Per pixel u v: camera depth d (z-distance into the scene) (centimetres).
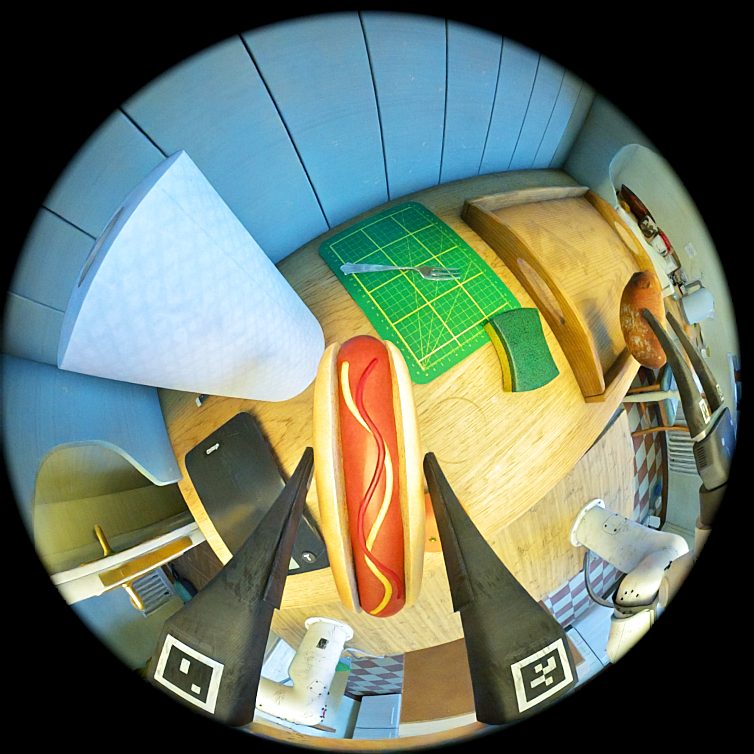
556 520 28.8
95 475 30.3
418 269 24.0
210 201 5.8
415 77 6.3
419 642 27.9
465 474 21.6
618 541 13.4
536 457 20.5
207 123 5.2
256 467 22.9
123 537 38.2
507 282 23.3
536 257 17.7
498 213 23.7
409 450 8.7
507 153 20.2
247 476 22.9
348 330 25.2
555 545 27.7
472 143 17.9
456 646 54.2
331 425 8.7
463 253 24.2
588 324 20.1
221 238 7.2
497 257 23.8
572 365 20.3
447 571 5.2
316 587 21.7
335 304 25.8
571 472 29.8
